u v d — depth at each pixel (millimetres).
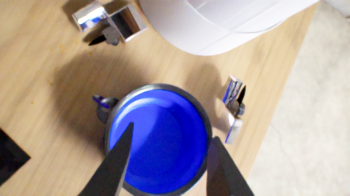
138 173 430
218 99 482
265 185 1538
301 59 1681
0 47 392
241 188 120
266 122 506
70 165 405
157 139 443
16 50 397
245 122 493
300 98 1655
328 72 1732
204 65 480
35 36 406
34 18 408
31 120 395
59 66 412
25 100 395
